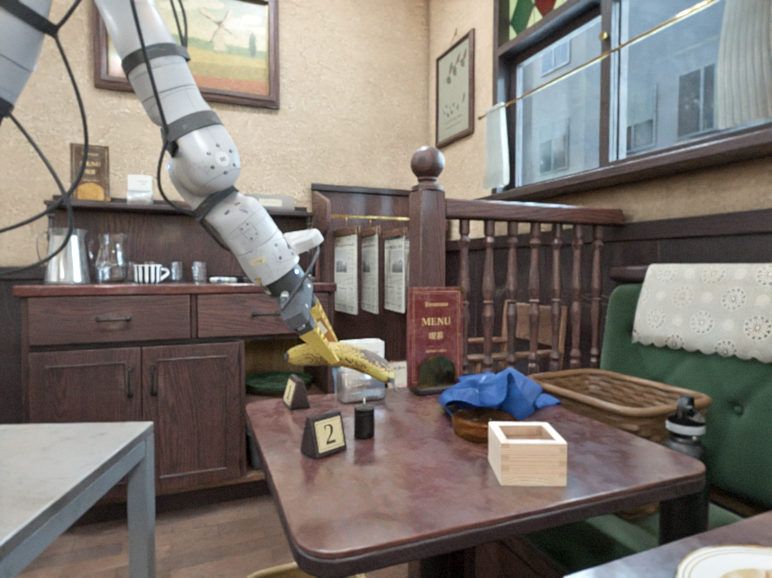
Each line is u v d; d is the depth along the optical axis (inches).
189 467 71.03
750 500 41.29
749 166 45.51
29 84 78.20
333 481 25.54
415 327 43.28
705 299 44.80
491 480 25.71
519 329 70.01
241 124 90.72
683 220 50.79
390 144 102.13
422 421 35.55
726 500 45.94
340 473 26.54
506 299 79.94
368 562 19.68
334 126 97.45
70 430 28.76
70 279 69.00
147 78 22.47
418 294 43.26
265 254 26.11
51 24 20.98
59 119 79.90
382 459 28.49
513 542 42.84
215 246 88.47
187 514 71.91
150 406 68.80
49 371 64.08
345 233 88.90
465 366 50.60
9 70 20.45
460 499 23.60
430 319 43.74
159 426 69.22
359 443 31.07
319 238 27.90
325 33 96.11
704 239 49.28
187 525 68.83
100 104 82.03
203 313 71.08
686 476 26.43
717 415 42.57
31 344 63.26
